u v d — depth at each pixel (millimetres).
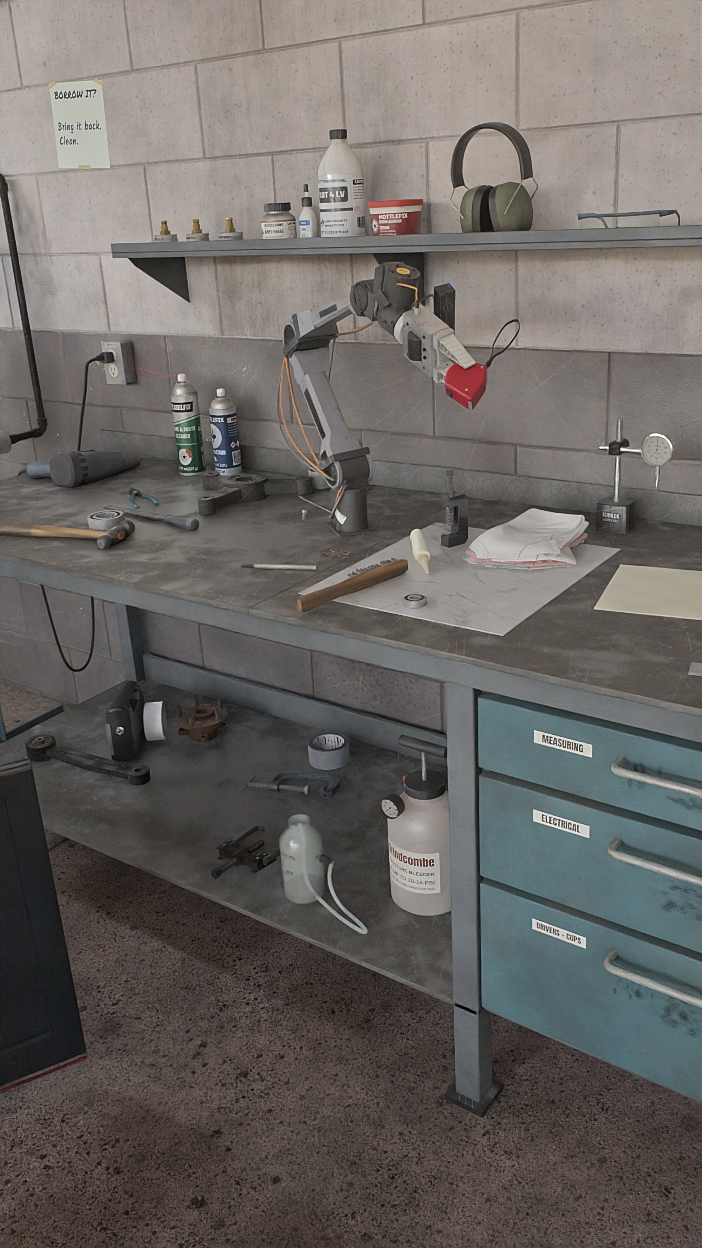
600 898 1586
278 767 2631
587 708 1462
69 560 2064
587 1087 1934
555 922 1653
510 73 1976
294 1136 1870
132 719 2685
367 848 2286
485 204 1968
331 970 2262
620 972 1562
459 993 1831
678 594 1715
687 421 2004
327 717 2770
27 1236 1720
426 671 1607
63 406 3032
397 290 1773
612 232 1767
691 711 1358
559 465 2188
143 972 2289
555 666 1491
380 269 1797
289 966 2281
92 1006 2201
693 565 1840
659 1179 1751
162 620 3098
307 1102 1938
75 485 2580
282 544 2083
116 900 2531
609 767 1497
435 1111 1903
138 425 2878
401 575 1872
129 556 2066
